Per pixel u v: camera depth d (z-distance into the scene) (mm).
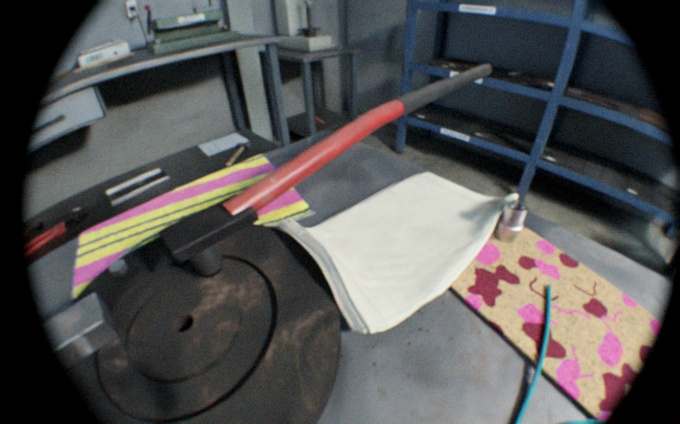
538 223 361
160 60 1104
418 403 203
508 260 306
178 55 1145
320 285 255
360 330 223
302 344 212
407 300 260
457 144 2333
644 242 1406
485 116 2059
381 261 297
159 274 271
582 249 321
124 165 1773
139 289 256
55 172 1469
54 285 284
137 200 1457
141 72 1613
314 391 185
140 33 1507
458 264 281
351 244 317
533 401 197
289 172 293
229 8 1700
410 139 2448
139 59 1137
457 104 2172
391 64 2417
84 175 1611
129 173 1695
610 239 1440
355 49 1987
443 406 201
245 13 1786
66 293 276
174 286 254
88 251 326
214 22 1408
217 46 1245
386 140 2439
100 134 1590
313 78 2432
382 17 2255
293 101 2531
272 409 176
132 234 352
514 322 247
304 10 1941
